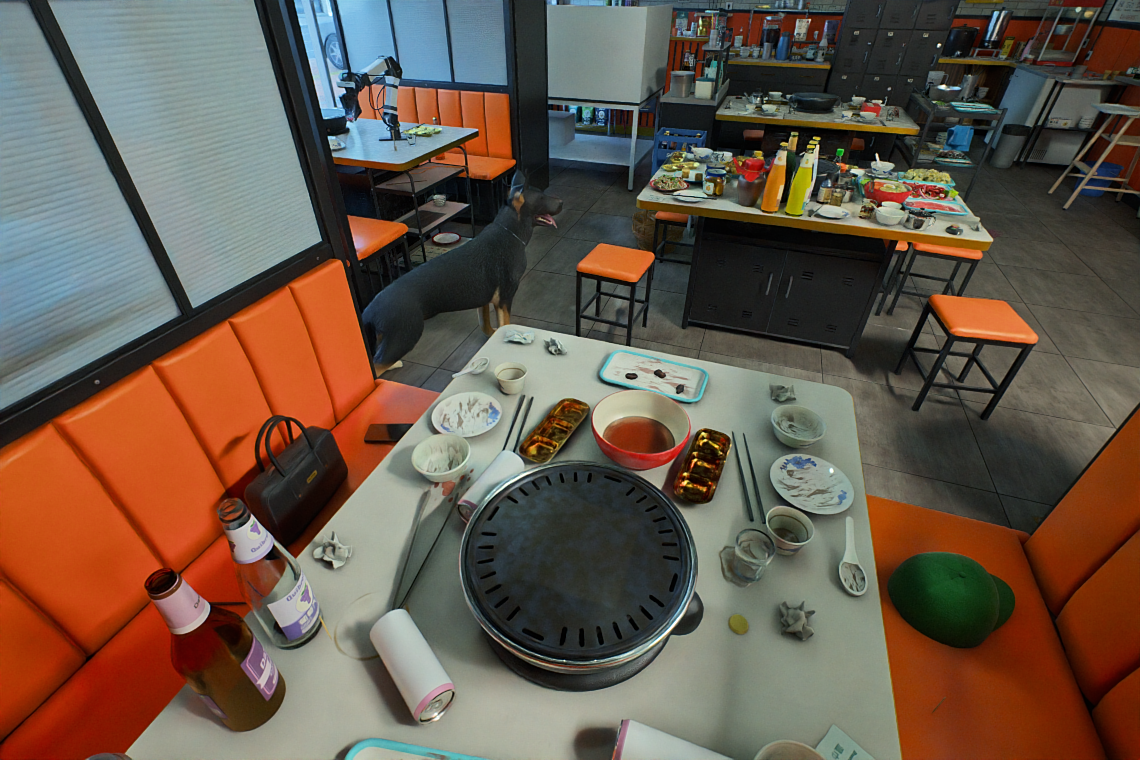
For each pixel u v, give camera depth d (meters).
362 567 0.865
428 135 3.301
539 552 0.767
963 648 1.055
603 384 1.272
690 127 4.254
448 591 0.833
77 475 0.961
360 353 1.652
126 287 1.028
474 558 0.761
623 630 0.679
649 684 0.725
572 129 5.430
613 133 6.773
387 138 3.233
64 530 0.953
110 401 0.995
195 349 1.137
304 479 1.223
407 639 0.714
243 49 1.155
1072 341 2.866
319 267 1.454
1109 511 1.040
